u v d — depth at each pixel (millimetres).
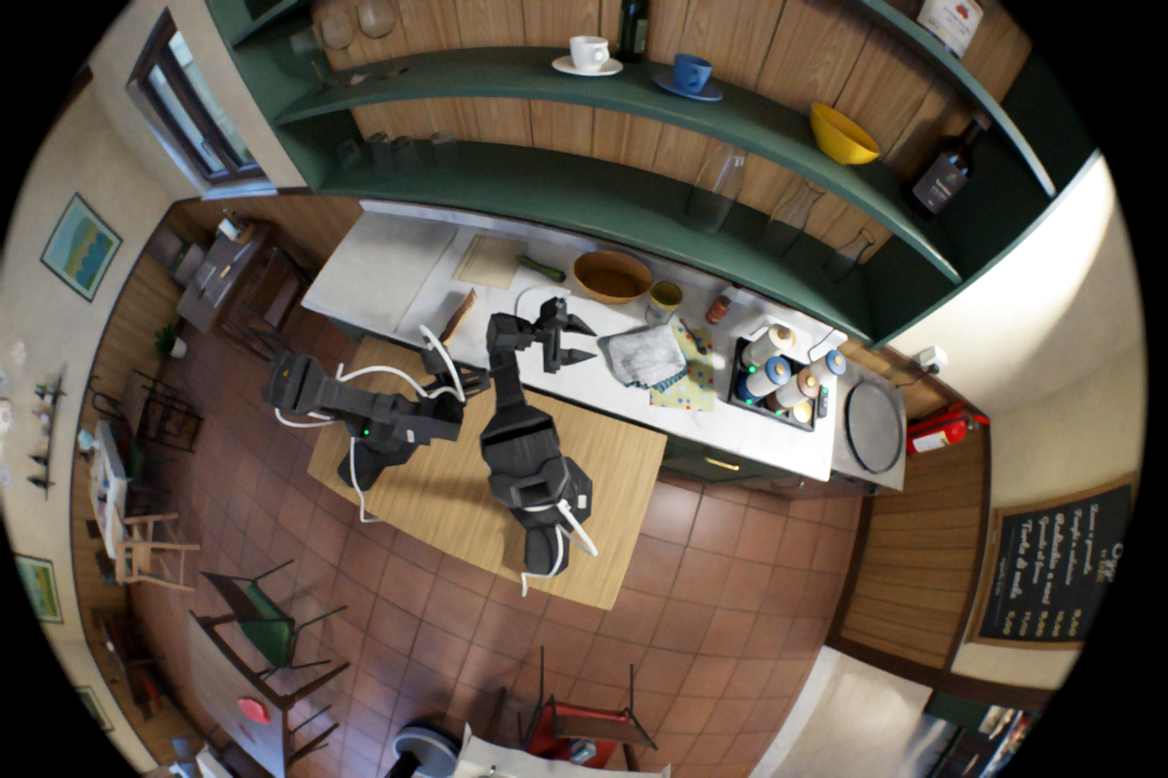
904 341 784
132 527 1276
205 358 1942
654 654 1387
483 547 766
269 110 429
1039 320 273
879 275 572
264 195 1156
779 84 377
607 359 926
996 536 489
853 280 625
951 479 921
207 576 728
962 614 486
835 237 628
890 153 357
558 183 689
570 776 660
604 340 945
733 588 1496
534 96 392
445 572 1534
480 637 1419
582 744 797
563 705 966
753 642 1371
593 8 358
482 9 383
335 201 1184
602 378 909
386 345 942
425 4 363
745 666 1319
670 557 1569
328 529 1574
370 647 1346
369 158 763
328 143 679
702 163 632
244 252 1351
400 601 1465
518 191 680
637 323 963
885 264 548
